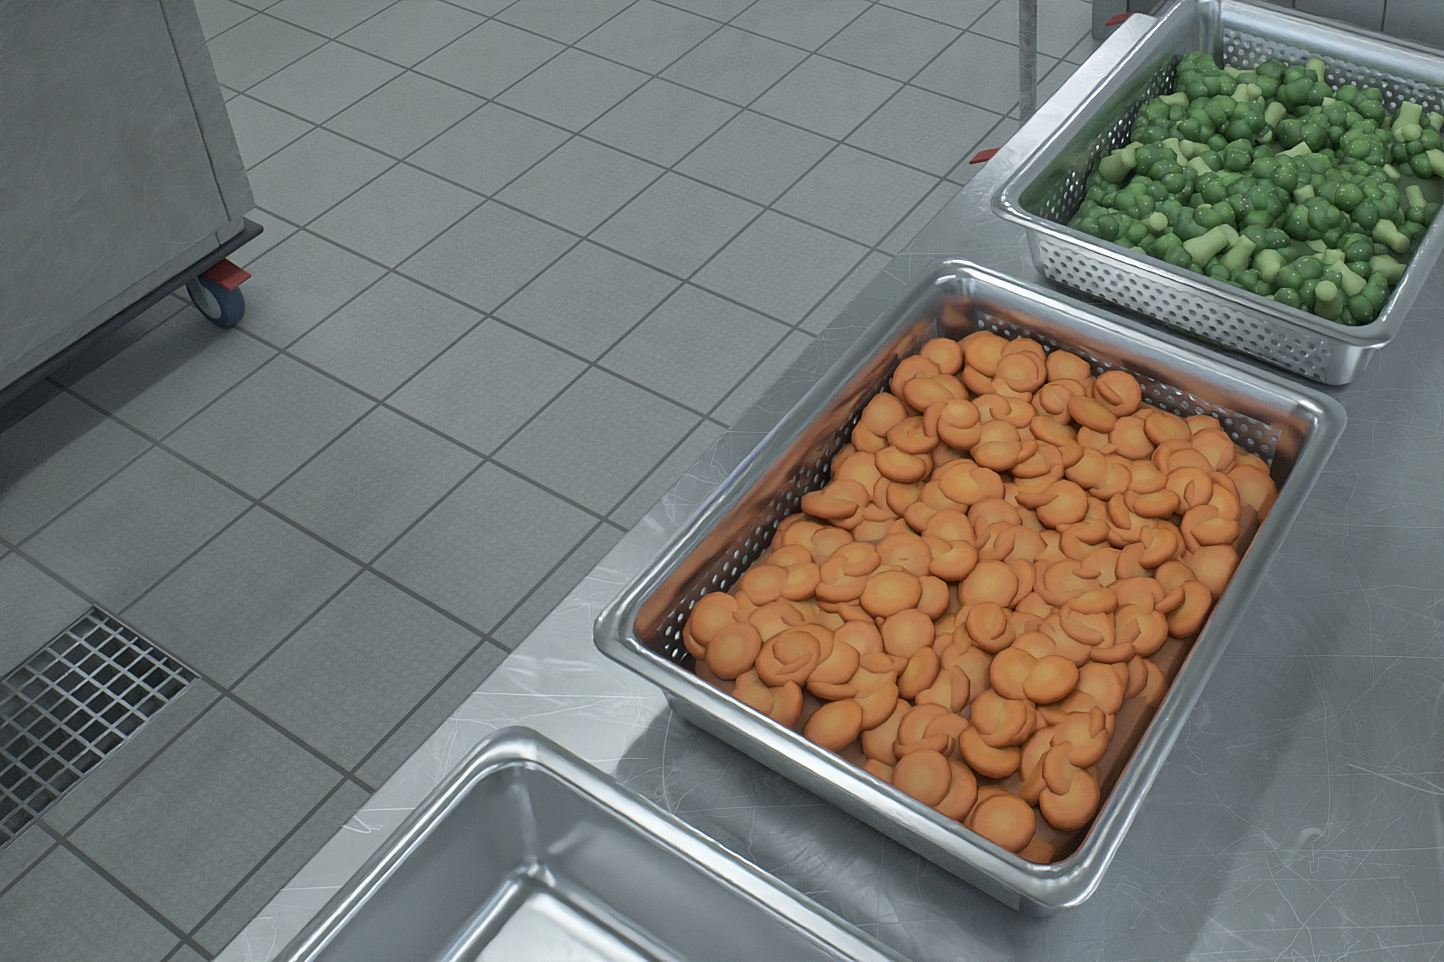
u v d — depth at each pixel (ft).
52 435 7.125
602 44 9.785
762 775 2.543
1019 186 3.463
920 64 9.543
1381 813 2.473
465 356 7.508
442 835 2.268
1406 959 2.287
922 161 8.733
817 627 2.603
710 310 7.750
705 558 2.695
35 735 5.930
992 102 9.197
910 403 3.019
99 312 6.968
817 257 8.069
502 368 7.437
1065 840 2.354
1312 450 2.815
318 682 6.040
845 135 8.948
